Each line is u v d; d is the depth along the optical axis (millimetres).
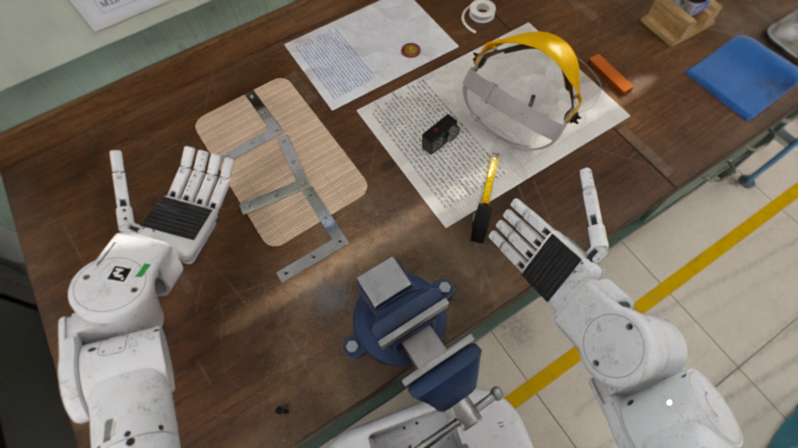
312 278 714
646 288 1566
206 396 642
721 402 450
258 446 613
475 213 706
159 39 814
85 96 809
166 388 474
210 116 853
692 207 1694
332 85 883
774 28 902
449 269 715
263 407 634
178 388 648
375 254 729
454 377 529
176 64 848
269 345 671
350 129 837
